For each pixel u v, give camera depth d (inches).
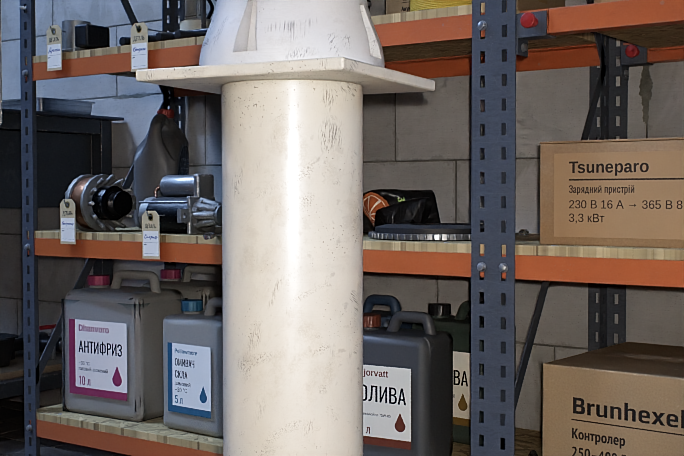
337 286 43.57
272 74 41.00
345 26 42.64
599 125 86.63
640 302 85.02
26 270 97.23
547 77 89.13
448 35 71.18
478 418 70.55
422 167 96.43
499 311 69.42
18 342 120.67
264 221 42.95
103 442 92.05
